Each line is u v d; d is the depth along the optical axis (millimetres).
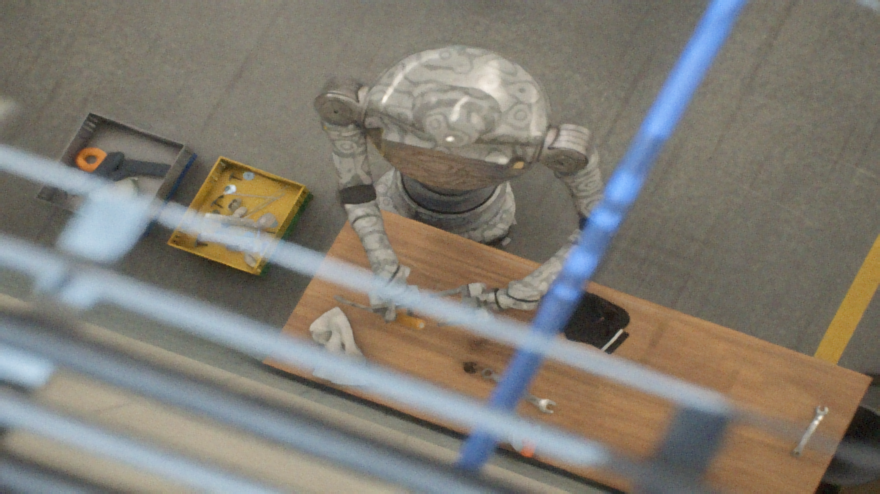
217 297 3467
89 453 1045
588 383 2547
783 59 3572
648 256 3490
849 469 3140
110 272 479
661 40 3578
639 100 3553
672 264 3487
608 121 3544
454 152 2100
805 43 3579
